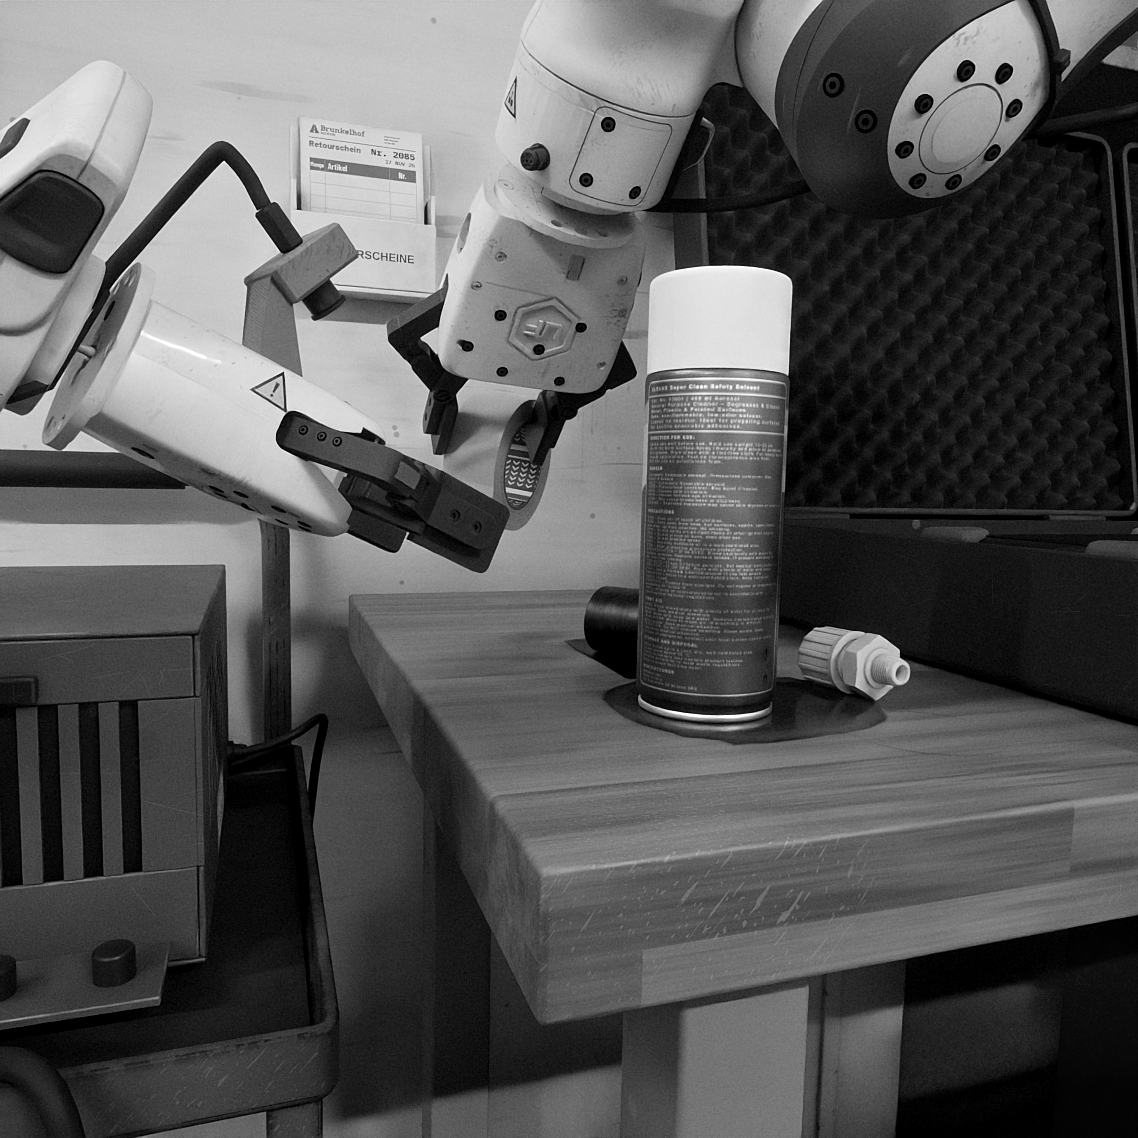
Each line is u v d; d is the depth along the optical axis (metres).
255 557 0.759
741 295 0.355
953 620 0.473
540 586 0.845
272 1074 0.350
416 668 0.470
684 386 0.363
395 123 0.761
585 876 0.236
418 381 0.789
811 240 0.796
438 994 0.738
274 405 0.320
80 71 0.282
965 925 0.281
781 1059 0.306
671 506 0.370
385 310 0.774
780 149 0.787
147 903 0.409
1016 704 0.420
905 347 0.821
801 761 0.327
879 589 0.529
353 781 0.806
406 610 0.670
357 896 0.818
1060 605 0.410
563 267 0.455
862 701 0.416
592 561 0.860
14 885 0.392
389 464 0.316
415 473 0.331
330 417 0.333
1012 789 0.301
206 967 0.435
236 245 0.730
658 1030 0.309
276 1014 0.399
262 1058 0.349
